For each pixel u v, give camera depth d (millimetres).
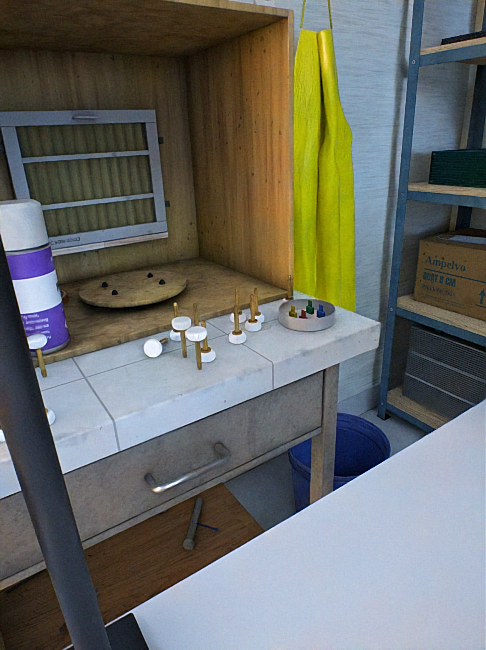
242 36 681
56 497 193
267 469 1501
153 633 290
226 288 776
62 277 844
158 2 503
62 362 558
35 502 189
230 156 793
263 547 350
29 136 722
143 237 877
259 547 350
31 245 507
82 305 725
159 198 870
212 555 1002
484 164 1234
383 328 1683
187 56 830
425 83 1406
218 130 804
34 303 527
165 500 562
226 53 726
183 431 544
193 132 882
